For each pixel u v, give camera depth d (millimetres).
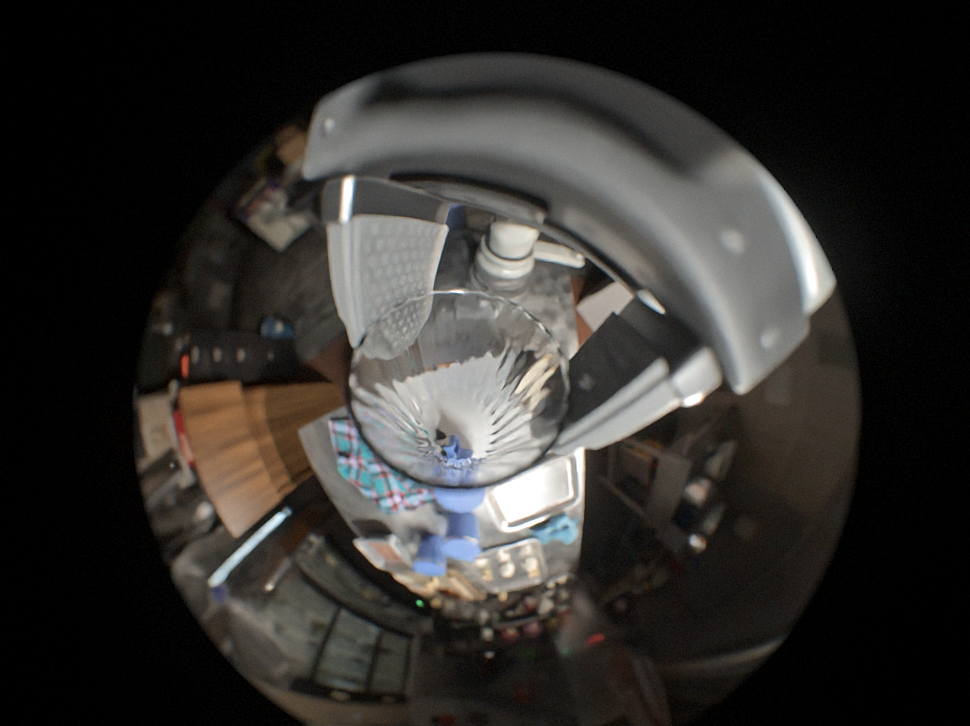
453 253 360
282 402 463
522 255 239
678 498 493
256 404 291
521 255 238
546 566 503
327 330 850
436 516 376
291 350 734
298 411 579
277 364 596
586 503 1537
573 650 586
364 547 320
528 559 449
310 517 806
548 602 588
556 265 404
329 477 314
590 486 1484
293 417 536
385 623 667
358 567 805
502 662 1083
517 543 411
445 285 386
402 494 330
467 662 1086
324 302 773
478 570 453
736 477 489
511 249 218
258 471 224
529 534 432
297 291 643
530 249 231
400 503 334
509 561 458
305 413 635
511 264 254
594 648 520
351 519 351
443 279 380
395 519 366
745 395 415
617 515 1725
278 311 621
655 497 684
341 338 894
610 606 1018
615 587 1155
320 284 710
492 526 404
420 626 873
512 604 599
